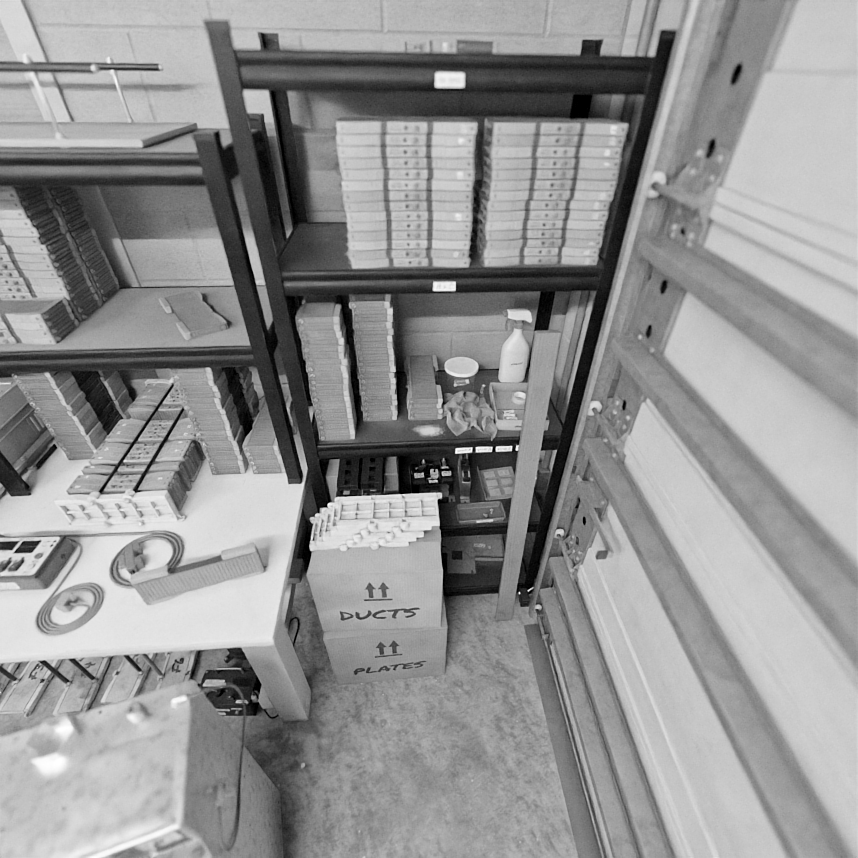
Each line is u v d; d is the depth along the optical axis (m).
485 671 1.706
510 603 1.794
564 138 0.897
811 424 0.601
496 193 0.944
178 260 1.417
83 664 1.680
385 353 1.268
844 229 0.539
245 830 1.018
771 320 0.600
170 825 0.718
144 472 1.286
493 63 0.794
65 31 1.071
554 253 1.040
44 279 1.122
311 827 1.352
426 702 1.620
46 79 1.112
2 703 1.575
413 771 1.462
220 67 0.765
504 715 1.591
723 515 0.766
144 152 0.840
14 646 1.004
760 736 0.674
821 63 0.569
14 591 1.107
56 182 0.857
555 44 1.153
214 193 0.883
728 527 0.756
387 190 0.936
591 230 1.005
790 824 0.598
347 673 1.601
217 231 1.372
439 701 1.623
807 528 0.598
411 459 1.878
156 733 0.815
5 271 1.110
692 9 0.700
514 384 1.527
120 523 1.264
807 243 0.588
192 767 0.803
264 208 0.906
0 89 1.127
